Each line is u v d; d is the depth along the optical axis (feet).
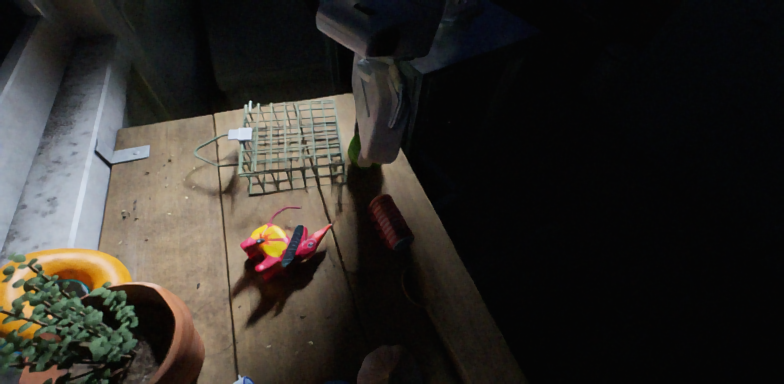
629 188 5.182
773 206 4.200
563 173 5.229
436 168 4.404
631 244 4.501
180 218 1.200
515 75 2.594
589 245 4.419
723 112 4.409
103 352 0.562
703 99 4.580
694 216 4.941
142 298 0.794
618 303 3.906
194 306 1.017
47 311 0.522
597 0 5.897
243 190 1.305
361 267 1.153
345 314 1.048
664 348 3.629
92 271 0.925
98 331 0.623
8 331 0.729
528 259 4.159
